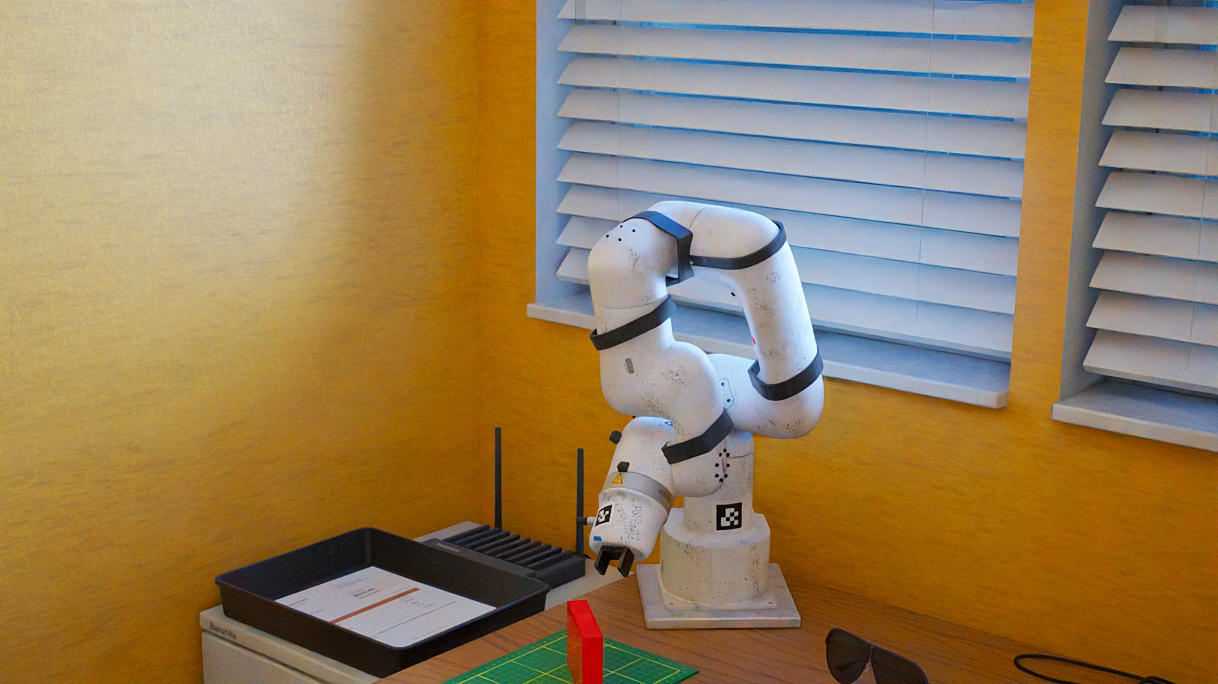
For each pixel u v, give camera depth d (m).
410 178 2.221
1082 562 1.812
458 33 2.247
